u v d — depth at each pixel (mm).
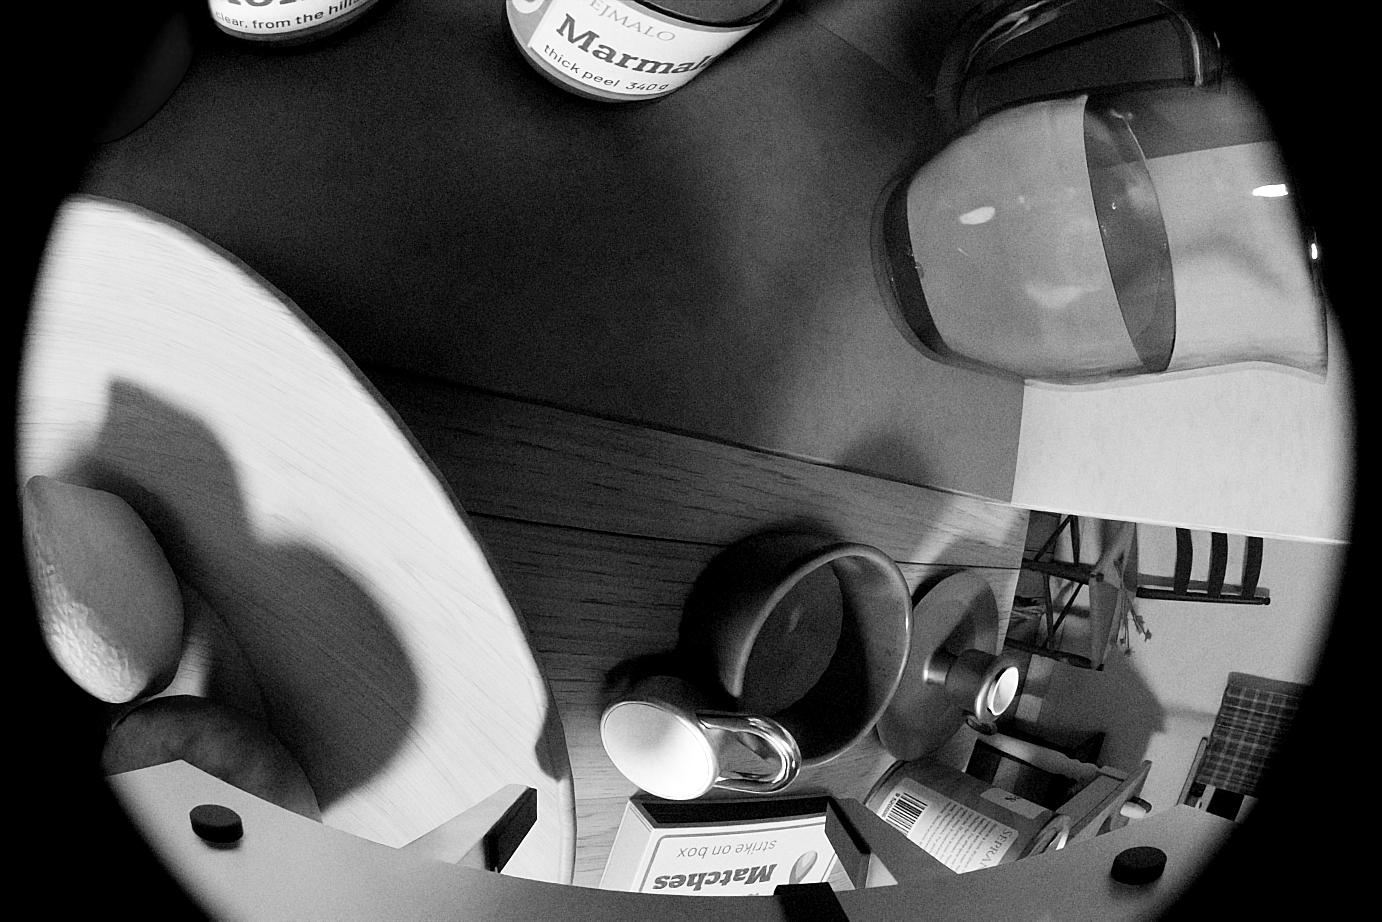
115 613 87
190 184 117
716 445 234
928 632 301
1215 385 202
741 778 185
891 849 89
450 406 185
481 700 132
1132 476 240
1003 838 220
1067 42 182
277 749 119
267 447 119
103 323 88
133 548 98
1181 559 1451
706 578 228
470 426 188
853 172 236
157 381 105
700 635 212
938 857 237
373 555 128
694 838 209
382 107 145
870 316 242
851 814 110
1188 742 1343
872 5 205
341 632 141
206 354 101
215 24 99
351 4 116
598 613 213
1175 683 1473
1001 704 269
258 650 142
